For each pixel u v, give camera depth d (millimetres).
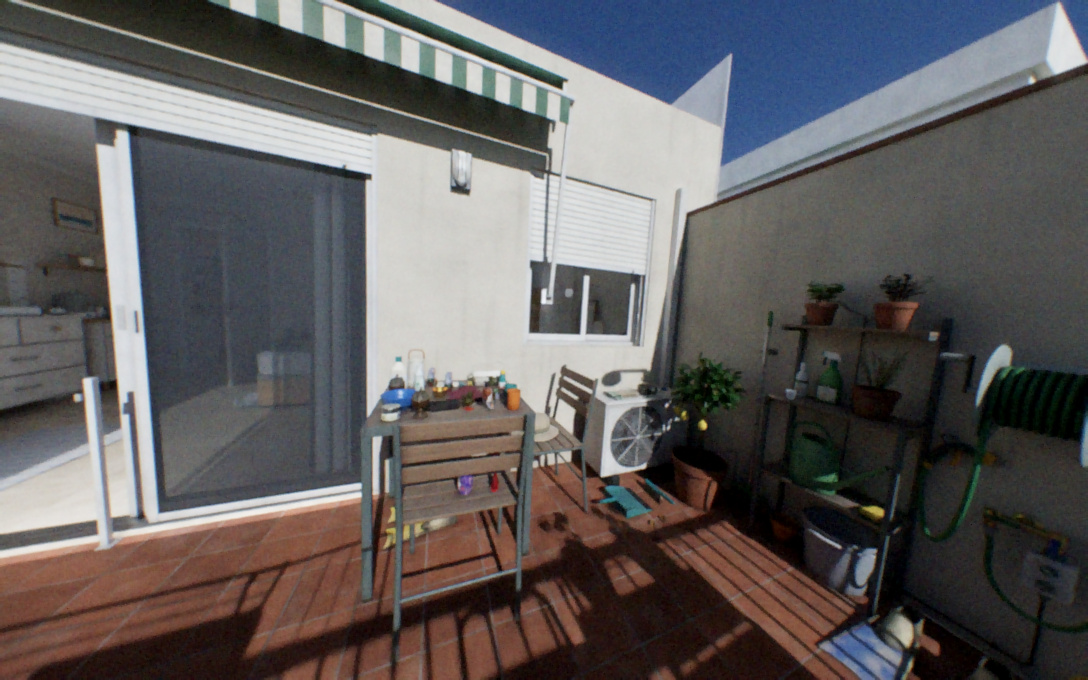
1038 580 943
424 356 1662
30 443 2098
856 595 1283
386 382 1736
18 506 1518
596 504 1804
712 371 1765
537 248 2035
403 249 1694
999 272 1072
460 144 1750
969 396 1127
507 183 1882
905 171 1293
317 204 1574
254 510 1587
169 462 1458
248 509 1588
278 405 1604
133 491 1470
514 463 1065
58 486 1684
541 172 1986
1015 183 1045
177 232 1381
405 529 1505
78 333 2860
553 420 1969
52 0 1132
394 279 1693
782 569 1404
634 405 1991
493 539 1484
